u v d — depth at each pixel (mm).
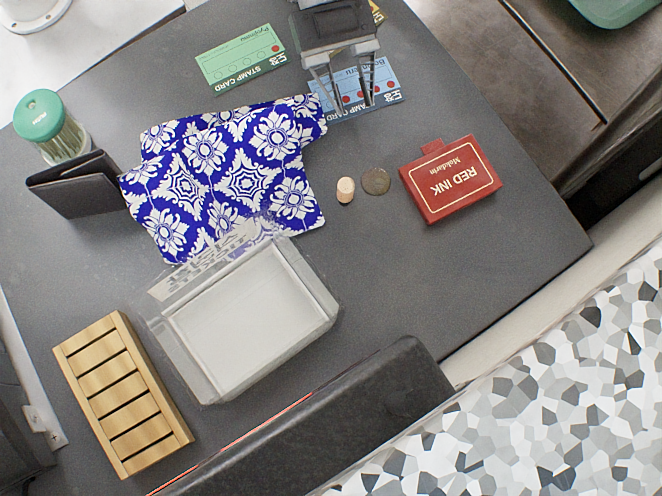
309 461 217
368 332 639
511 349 345
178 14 829
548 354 146
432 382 225
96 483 597
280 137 625
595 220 1556
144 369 596
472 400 143
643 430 141
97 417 584
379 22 723
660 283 150
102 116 693
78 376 595
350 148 686
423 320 643
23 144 684
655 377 144
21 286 645
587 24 745
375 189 671
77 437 608
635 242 406
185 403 620
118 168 610
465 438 141
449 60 715
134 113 694
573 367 145
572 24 745
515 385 144
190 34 719
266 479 216
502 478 138
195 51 713
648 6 732
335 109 658
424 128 693
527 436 141
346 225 666
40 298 642
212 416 617
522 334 378
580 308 150
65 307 640
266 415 618
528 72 995
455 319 644
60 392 619
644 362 145
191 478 217
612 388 144
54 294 643
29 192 670
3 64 797
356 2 619
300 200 668
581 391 143
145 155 674
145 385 592
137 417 585
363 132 691
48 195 583
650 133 1285
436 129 693
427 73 710
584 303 152
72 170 564
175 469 603
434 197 656
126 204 652
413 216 669
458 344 638
